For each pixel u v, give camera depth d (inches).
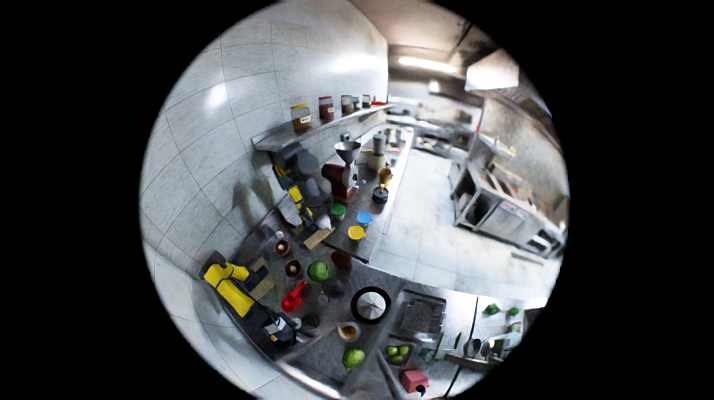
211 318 7.07
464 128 141.83
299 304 20.09
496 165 47.65
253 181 23.50
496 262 45.05
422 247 61.22
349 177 32.31
